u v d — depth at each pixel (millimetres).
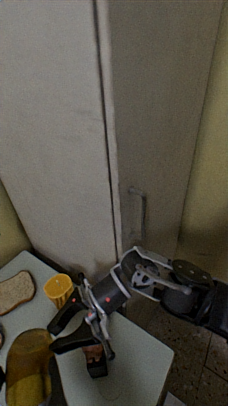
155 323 1205
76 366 484
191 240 1059
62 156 384
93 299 343
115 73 248
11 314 590
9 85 358
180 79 432
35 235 728
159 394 437
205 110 694
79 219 480
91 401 435
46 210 557
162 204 614
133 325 546
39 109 348
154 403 427
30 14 259
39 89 322
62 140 359
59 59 271
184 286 319
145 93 325
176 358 1067
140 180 415
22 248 801
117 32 229
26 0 251
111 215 398
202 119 714
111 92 257
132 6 237
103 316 334
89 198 409
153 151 427
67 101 303
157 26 295
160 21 297
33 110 359
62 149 372
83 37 236
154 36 296
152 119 376
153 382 453
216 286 327
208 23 473
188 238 1063
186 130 592
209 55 558
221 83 628
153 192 508
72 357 499
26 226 730
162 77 358
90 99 278
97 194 387
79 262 629
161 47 323
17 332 551
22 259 745
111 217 402
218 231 934
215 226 928
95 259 551
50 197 502
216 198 850
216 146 737
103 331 315
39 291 641
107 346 295
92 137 314
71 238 565
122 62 253
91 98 276
